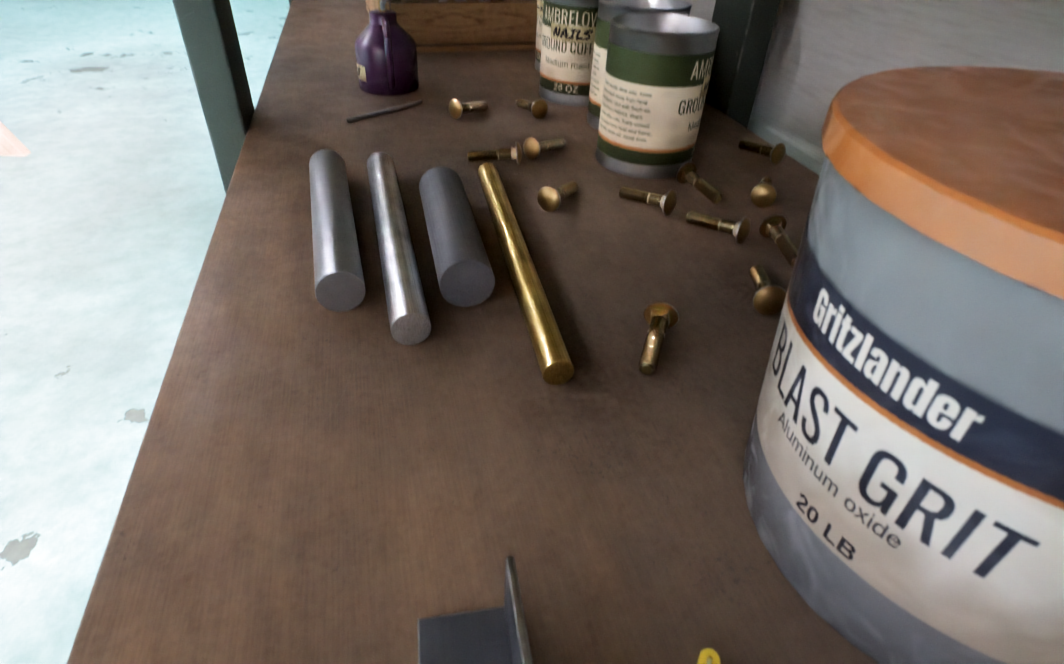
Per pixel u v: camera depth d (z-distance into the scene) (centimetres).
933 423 17.7
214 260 45.5
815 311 21.7
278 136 66.6
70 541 50.3
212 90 63.6
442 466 30.7
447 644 23.3
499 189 53.5
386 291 40.2
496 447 31.9
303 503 28.6
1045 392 15.0
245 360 36.5
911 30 59.9
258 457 30.7
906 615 21.5
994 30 52.1
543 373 35.2
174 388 34.4
